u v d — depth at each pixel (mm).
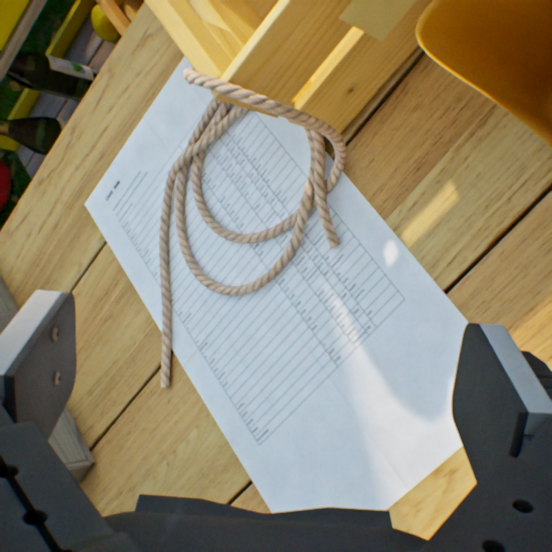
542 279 549
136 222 810
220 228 727
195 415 750
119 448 815
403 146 621
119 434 816
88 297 854
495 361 135
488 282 574
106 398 830
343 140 602
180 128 775
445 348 593
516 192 563
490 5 415
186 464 755
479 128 582
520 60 483
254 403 705
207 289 745
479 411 139
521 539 81
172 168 754
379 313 629
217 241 739
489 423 133
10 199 2384
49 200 903
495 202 572
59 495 82
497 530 82
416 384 607
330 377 656
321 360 662
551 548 80
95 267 848
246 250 717
